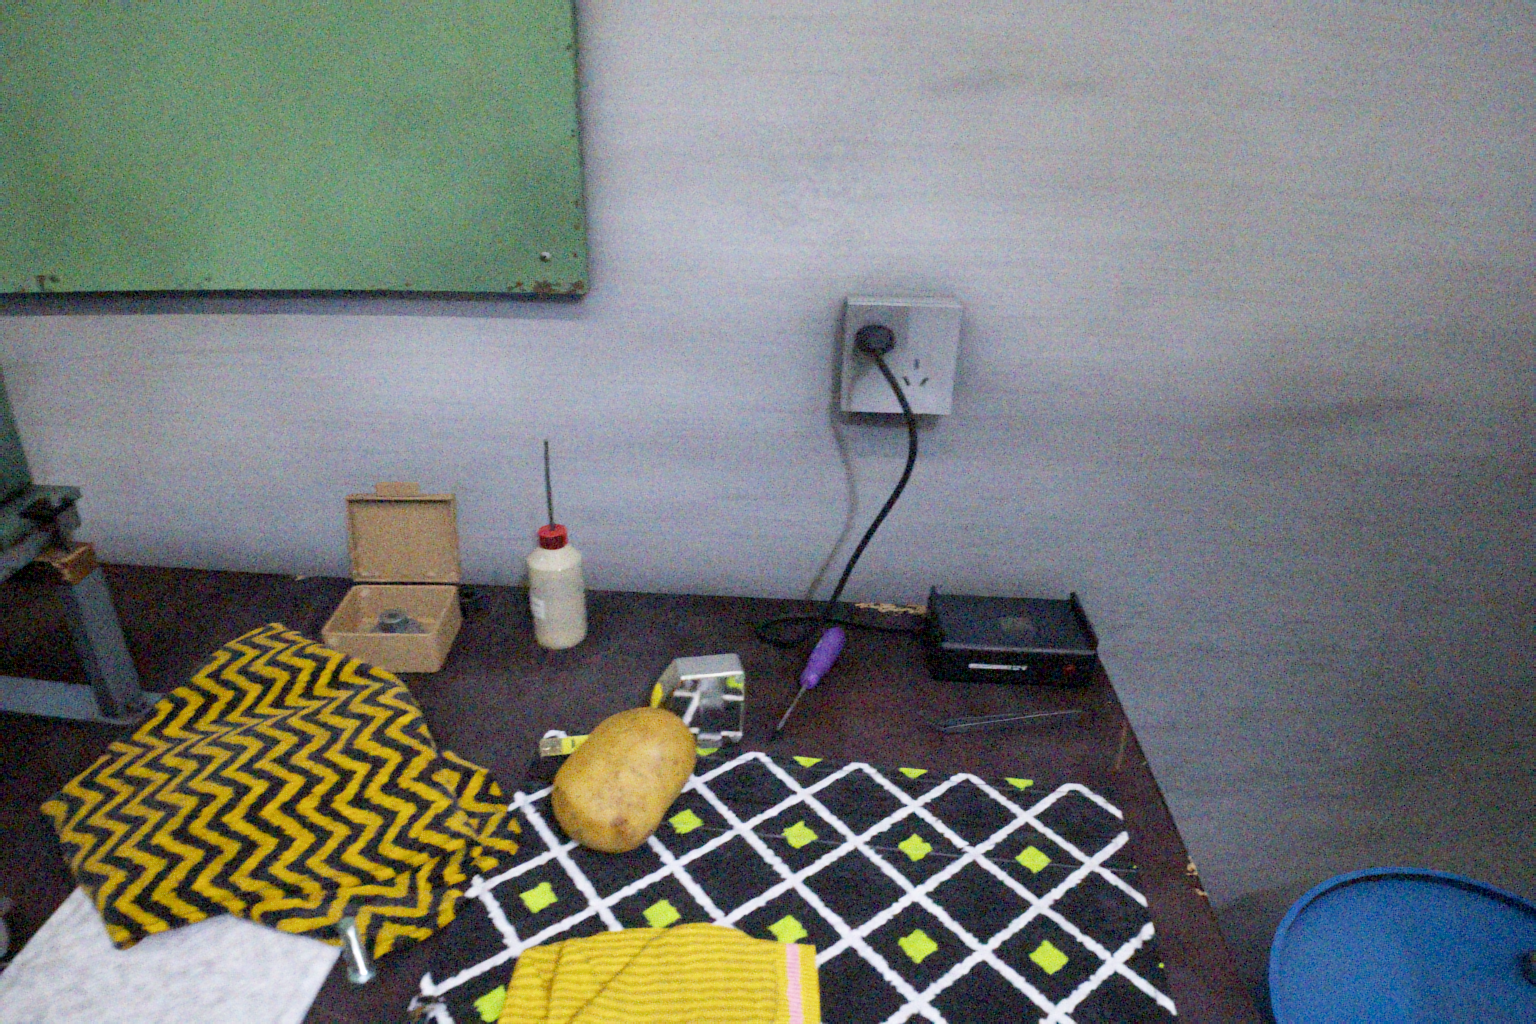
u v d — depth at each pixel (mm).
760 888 529
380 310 754
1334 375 722
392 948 472
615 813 522
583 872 537
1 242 727
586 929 501
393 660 708
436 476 817
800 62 652
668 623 785
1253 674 850
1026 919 509
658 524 823
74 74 664
